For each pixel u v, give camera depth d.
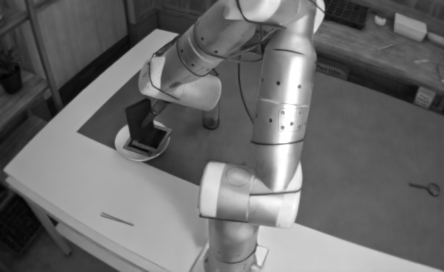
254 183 0.685
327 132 1.420
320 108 1.525
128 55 1.768
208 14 0.690
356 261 1.014
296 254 1.034
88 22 2.264
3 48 1.525
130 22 2.662
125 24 2.668
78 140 1.330
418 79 1.577
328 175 1.261
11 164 1.215
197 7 3.876
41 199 1.120
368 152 1.349
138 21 2.670
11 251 1.686
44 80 1.543
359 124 1.464
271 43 0.654
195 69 0.776
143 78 0.869
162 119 1.434
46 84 1.520
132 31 2.718
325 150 1.349
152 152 1.291
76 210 1.101
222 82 1.624
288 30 0.644
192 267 0.991
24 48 1.716
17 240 1.722
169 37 1.905
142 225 1.084
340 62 2.435
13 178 1.172
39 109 1.994
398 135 1.426
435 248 1.031
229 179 0.689
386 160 1.321
